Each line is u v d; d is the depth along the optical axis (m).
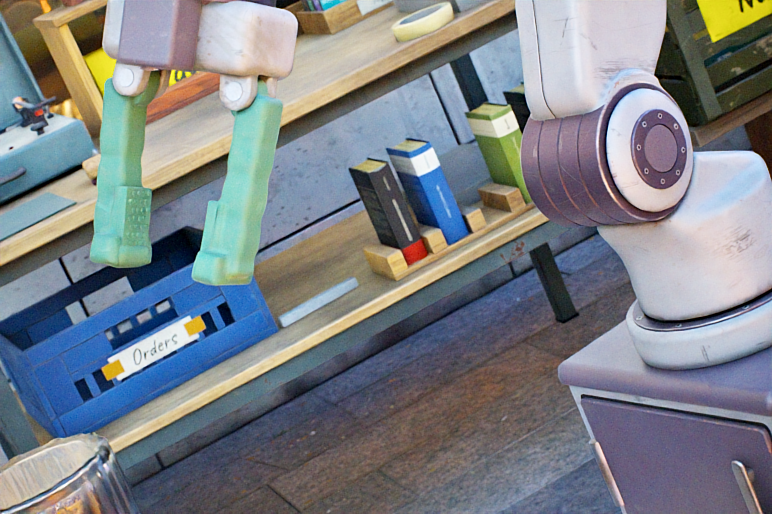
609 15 0.999
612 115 0.985
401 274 2.970
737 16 3.075
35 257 2.724
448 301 4.011
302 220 3.870
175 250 3.198
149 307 3.192
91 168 2.805
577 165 0.993
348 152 3.889
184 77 3.268
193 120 3.022
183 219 3.778
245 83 0.855
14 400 2.730
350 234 3.379
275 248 3.856
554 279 3.644
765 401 0.980
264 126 0.856
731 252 1.030
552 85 1.001
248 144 0.857
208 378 2.894
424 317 3.995
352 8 3.293
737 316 1.032
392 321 2.939
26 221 2.746
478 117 3.052
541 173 1.015
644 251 1.045
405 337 3.982
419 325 3.993
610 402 1.114
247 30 0.843
